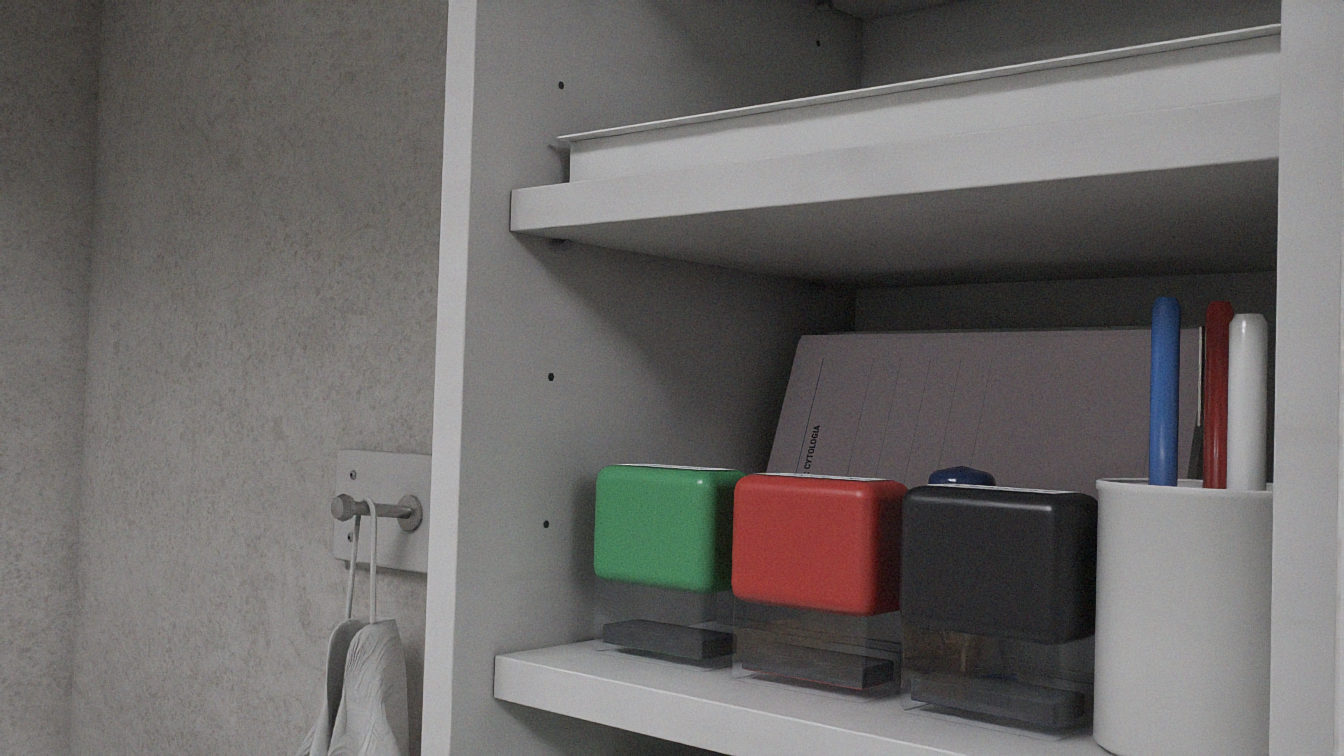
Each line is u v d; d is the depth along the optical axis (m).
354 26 1.125
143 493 1.320
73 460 1.399
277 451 1.171
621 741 0.616
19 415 1.357
